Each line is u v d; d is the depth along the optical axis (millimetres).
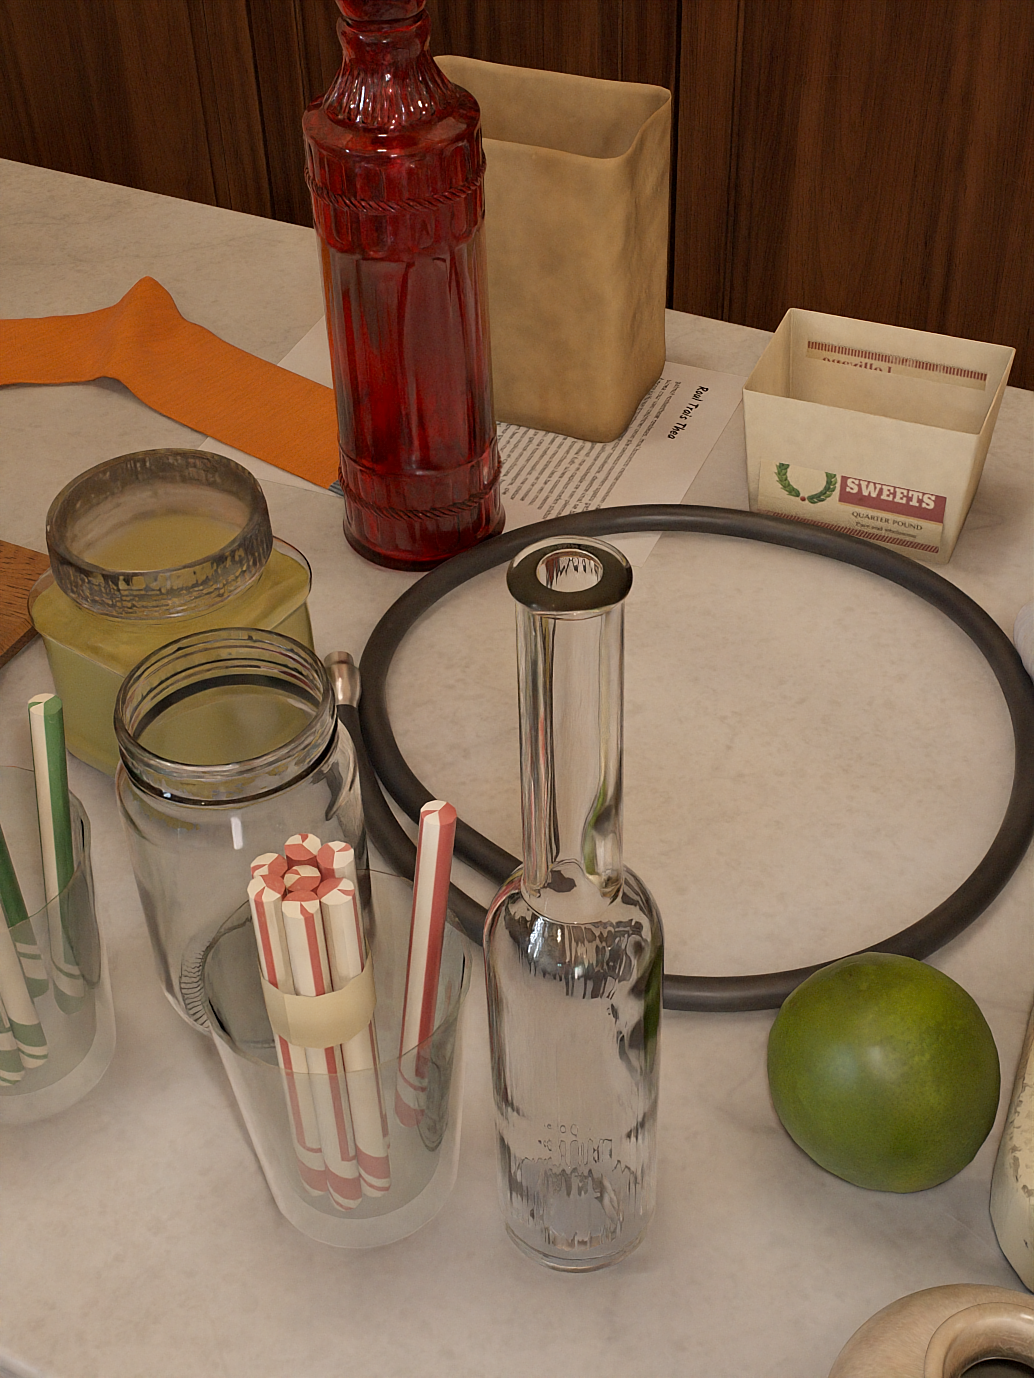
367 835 727
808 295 2134
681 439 923
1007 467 898
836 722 767
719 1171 609
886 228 2038
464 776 750
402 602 814
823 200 2052
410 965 565
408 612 811
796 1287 577
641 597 832
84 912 701
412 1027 580
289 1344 568
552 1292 578
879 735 761
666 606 826
